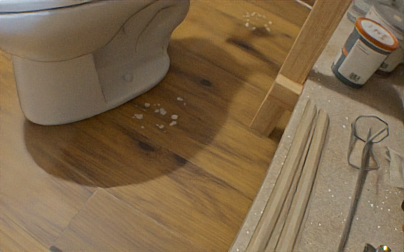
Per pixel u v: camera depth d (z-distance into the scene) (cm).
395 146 60.1
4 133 72.4
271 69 104.8
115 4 49.2
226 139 83.4
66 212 64.4
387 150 58.5
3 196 63.3
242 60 104.6
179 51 101.4
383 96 69.8
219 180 75.7
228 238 67.5
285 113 93.3
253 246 41.0
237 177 77.1
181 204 70.4
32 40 47.3
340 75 67.4
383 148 58.9
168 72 94.5
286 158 51.7
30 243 58.9
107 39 59.1
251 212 45.5
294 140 54.0
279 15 130.0
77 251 60.1
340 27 86.5
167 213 68.6
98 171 71.5
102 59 78.9
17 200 63.5
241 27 117.3
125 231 64.5
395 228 47.9
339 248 42.2
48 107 70.9
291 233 42.8
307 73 65.1
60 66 63.1
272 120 80.8
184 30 109.1
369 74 63.6
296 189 48.7
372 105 66.5
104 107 79.8
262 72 102.8
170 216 68.3
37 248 58.6
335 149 55.9
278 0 139.4
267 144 84.9
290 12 134.2
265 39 115.4
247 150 82.5
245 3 130.4
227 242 67.0
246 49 108.9
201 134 82.9
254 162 80.6
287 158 51.4
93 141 75.9
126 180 71.5
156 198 70.2
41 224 61.7
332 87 66.9
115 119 80.9
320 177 51.5
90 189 68.5
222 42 108.8
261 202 46.8
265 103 77.9
